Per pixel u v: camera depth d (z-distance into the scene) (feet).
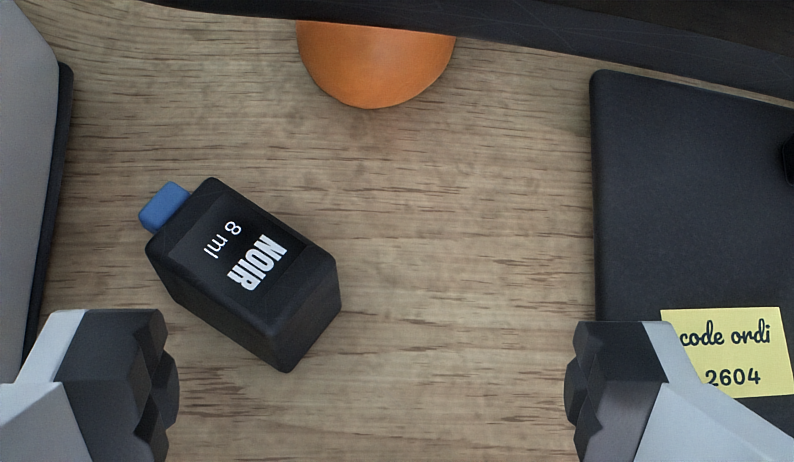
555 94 0.895
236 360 0.723
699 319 0.821
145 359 0.284
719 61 0.527
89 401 0.256
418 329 0.780
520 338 0.809
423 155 0.828
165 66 0.771
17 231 0.610
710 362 0.812
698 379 0.313
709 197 0.864
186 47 0.783
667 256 0.830
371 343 0.763
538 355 0.810
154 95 0.760
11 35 0.632
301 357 0.727
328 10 0.465
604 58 0.528
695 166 0.869
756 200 0.882
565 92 0.900
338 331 0.757
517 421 0.786
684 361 0.321
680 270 0.830
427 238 0.807
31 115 0.639
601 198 0.830
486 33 0.498
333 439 0.731
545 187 0.861
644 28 0.494
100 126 0.736
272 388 0.726
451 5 0.469
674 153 0.865
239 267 0.625
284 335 0.646
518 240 0.836
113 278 0.707
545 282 0.833
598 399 0.313
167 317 0.714
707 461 0.303
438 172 0.828
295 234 0.647
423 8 0.471
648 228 0.831
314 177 0.788
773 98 0.992
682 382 0.310
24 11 0.744
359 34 0.690
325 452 0.726
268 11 0.460
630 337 0.329
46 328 0.264
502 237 0.831
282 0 0.451
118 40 0.763
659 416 0.316
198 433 0.698
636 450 0.339
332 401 0.739
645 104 0.871
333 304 0.719
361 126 0.817
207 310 0.664
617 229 0.820
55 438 0.251
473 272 0.812
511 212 0.841
